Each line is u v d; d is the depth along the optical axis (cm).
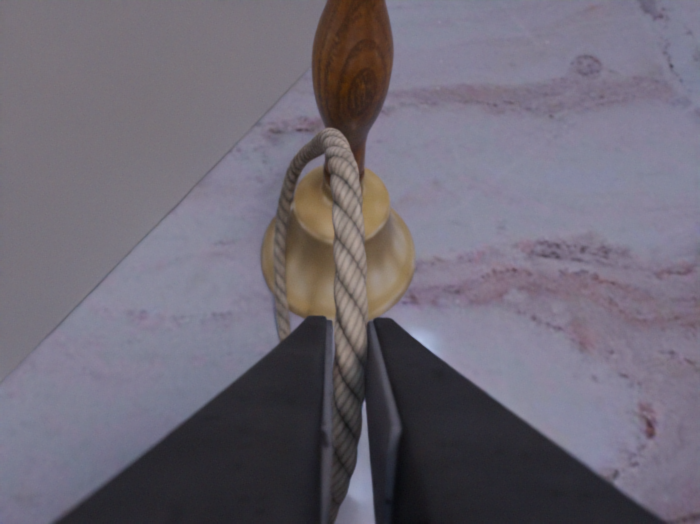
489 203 30.2
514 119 33.1
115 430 23.6
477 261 28.4
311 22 31.2
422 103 33.3
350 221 9.5
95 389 24.4
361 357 9.0
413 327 26.6
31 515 22.0
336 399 9.3
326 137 12.2
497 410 6.0
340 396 9.2
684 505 23.5
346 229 9.4
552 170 31.5
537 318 27.1
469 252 28.7
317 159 30.9
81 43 18.5
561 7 38.0
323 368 7.4
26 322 23.6
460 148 31.8
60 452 23.1
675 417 25.3
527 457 5.0
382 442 6.5
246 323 26.2
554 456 5.1
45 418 23.7
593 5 38.3
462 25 36.7
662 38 37.1
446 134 32.3
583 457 24.2
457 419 5.7
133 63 21.0
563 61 35.6
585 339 26.8
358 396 9.3
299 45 31.4
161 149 25.3
